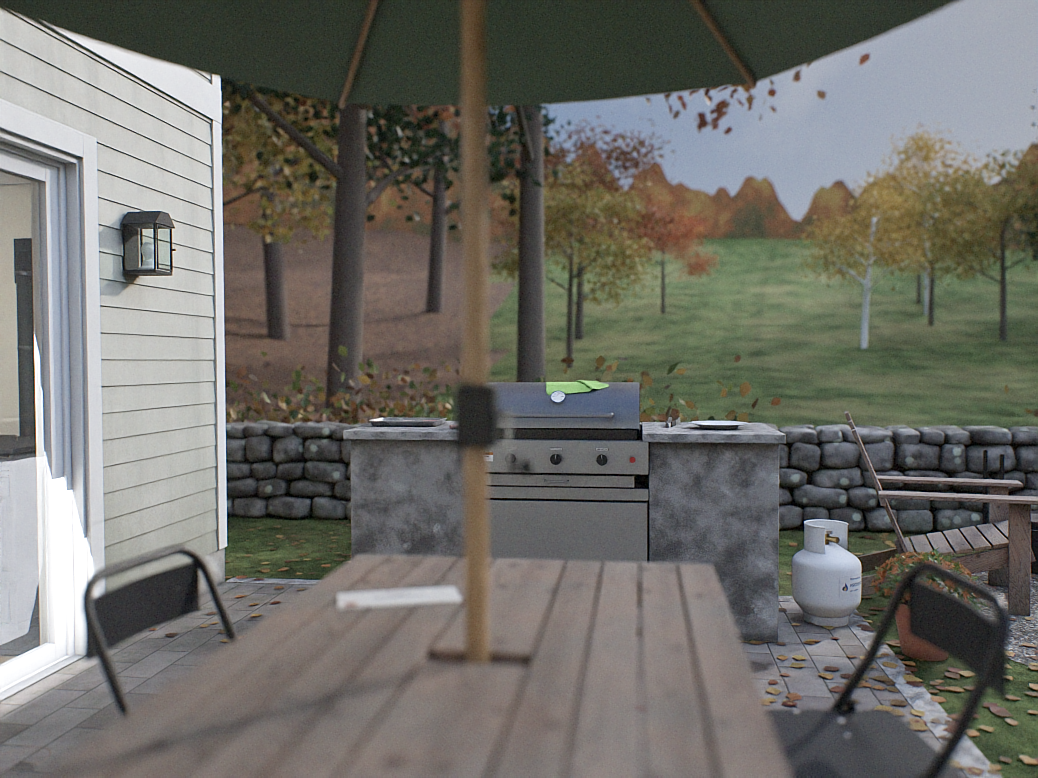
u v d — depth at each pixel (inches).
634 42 82.18
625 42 82.17
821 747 66.58
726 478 146.29
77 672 133.53
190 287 172.74
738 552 146.38
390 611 64.92
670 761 40.48
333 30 81.46
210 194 181.05
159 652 142.50
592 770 39.62
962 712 59.23
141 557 74.15
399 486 154.55
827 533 157.26
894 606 73.75
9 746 107.95
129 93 152.26
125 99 150.94
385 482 154.90
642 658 54.55
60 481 138.25
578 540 149.44
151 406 158.92
